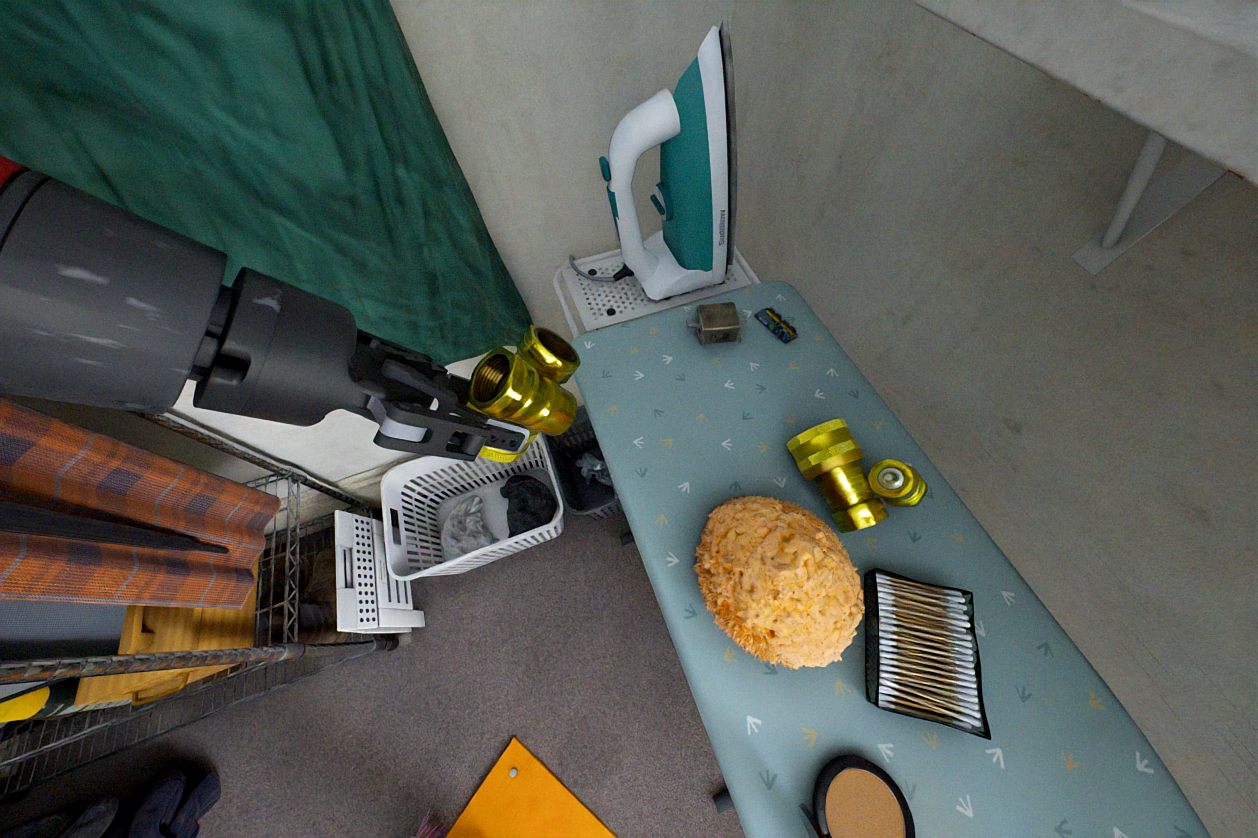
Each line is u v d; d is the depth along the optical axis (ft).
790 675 1.097
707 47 1.202
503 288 2.121
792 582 0.888
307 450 3.086
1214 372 0.801
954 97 1.067
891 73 1.199
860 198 1.443
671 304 1.853
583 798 3.099
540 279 2.548
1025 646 1.136
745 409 1.502
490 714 3.346
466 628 3.650
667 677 3.483
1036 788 0.989
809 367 1.598
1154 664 1.062
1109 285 0.904
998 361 1.181
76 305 0.445
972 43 0.993
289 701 3.376
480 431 0.780
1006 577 1.225
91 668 1.594
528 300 2.655
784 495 1.343
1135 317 0.881
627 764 3.199
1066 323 1.000
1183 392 0.850
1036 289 1.035
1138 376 0.908
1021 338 1.105
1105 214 0.873
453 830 2.976
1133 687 1.127
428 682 3.450
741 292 1.795
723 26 1.175
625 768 3.187
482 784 3.102
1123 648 1.119
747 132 1.912
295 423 0.683
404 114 1.416
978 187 1.083
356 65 1.285
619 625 3.673
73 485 1.616
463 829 2.979
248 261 1.645
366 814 3.043
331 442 3.110
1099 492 1.051
